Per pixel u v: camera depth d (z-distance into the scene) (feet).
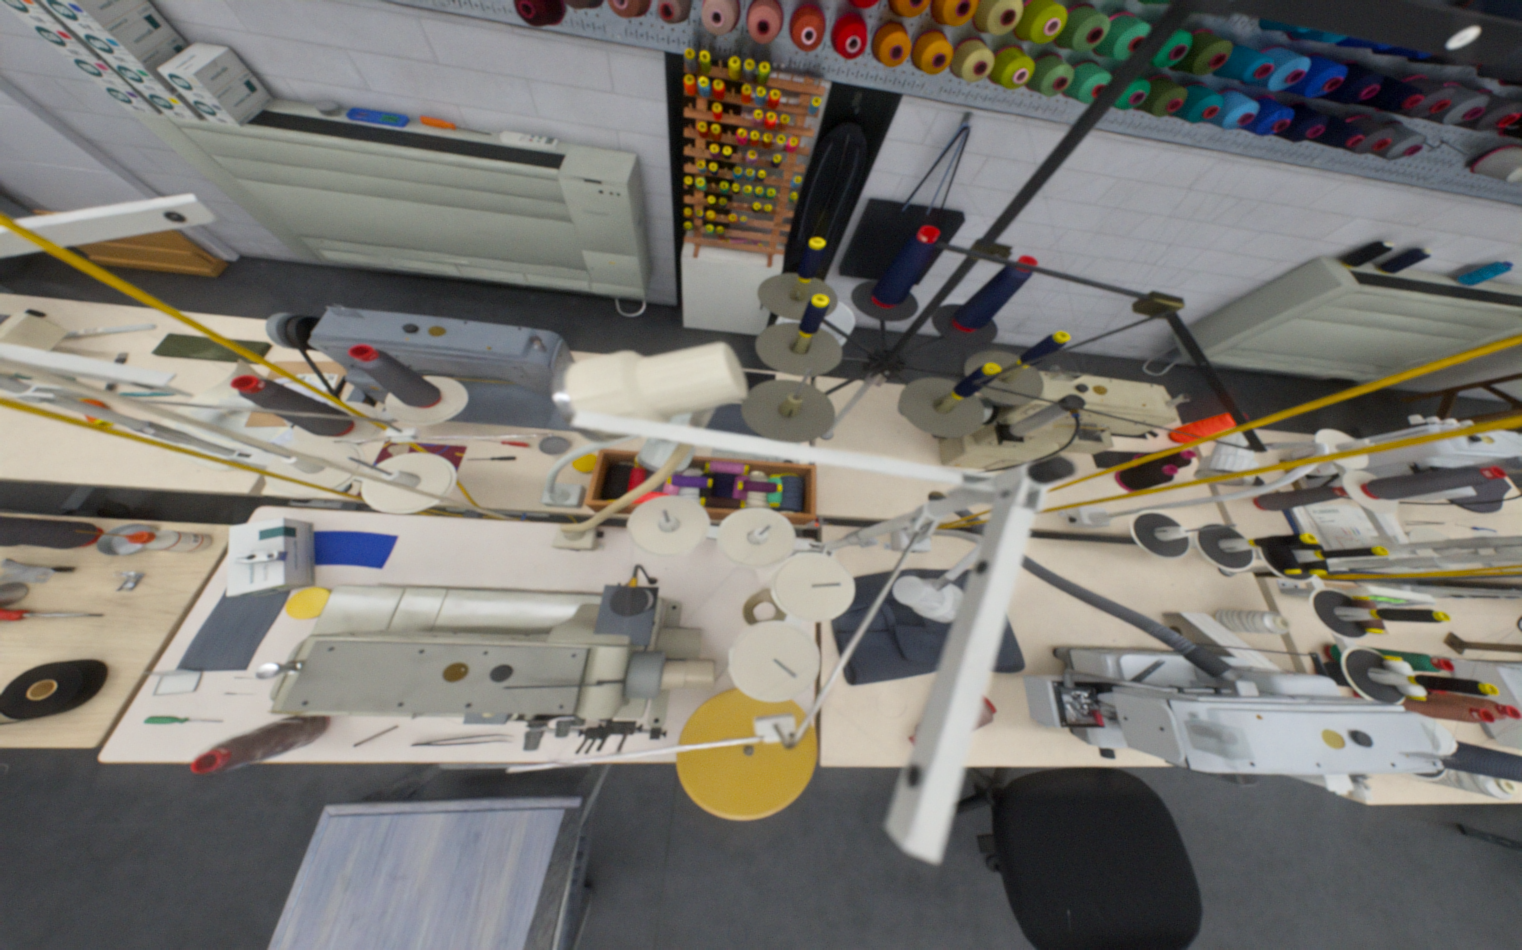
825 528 3.250
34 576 2.469
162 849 3.700
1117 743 2.624
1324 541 3.740
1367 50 3.572
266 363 1.468
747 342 7.059
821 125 4.363
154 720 2.206
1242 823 4.901
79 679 2.236
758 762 2.248
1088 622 3.199
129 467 2.795
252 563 2.419
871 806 4.506
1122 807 3.418
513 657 1.772
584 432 1.074
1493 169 4.268
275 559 2.389
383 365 2.112
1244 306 6.415
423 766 3.747
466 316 6.547
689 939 3.887
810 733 2.335
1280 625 2.992
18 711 2.153
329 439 2.278
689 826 4.237
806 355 2.376
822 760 2.591
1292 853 4.835
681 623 2.779
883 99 4.115
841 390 3.851
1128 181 4.801
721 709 2.331
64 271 5.984
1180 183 4.799
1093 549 3.478
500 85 4.137
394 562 2.713
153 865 3.652
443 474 2.267
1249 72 3.398
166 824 3.768
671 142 4.589
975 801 4.348
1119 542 5.843
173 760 2.179
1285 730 1.901
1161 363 8.191
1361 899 4.727
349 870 2.793
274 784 3.973
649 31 3.646
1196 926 3.151
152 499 4.878
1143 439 4.073
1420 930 4.672
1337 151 4.348
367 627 2.284
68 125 4.680
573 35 3.741
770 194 4.569
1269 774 1.945
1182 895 3.218
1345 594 2.978
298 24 3.744
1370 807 5.161
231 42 3.892
